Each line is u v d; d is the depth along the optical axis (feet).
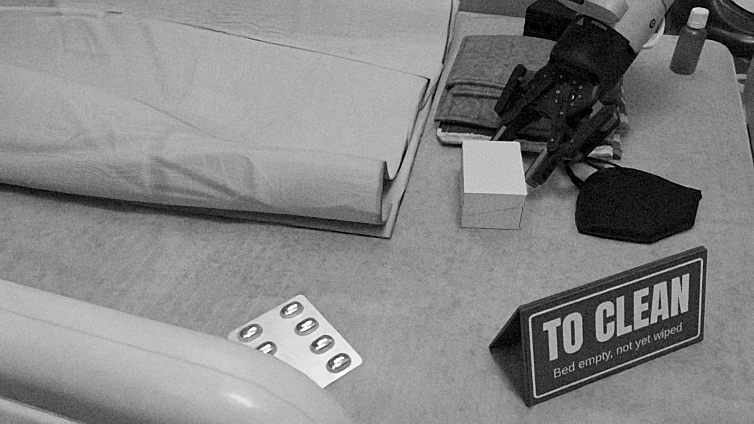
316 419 0.873
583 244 2.114
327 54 2.931
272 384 0.865
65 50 2.927
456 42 3.217
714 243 2.098
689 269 1.698
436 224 2.187
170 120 2.328
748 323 1.855
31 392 0.914
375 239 2.137
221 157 2.102
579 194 2.250
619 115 2.504
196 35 2.927
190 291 1.987
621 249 2.084
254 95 2.765
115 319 0.933
